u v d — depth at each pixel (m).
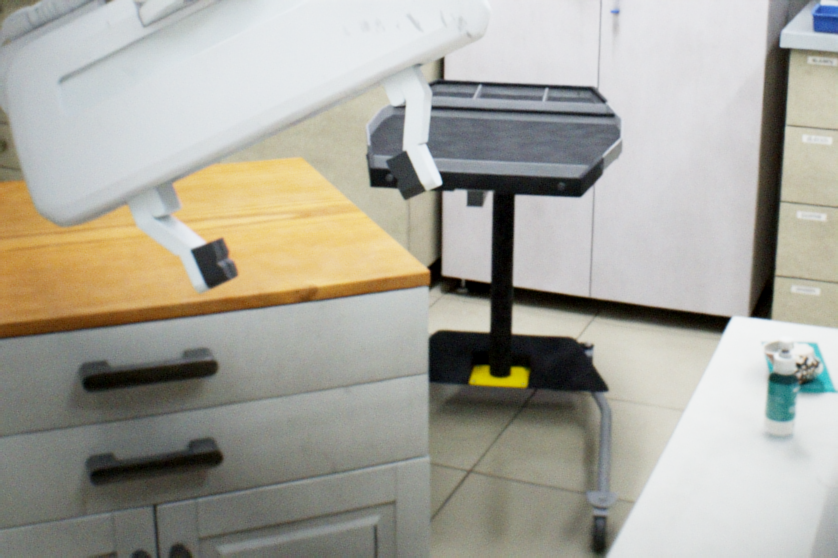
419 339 1.700
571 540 2.420
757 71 3.330
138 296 1.549
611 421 2.796
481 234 3.628
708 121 3.387
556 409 2.992
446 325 3.476
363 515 1.701
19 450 1.464
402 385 1.698
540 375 2.932
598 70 3.466
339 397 1.656
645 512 1.166
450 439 2.820
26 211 1.848
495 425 2.898
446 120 2.781
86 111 0.494
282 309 1.602
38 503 1.482
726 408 1.389
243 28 0.497
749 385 1.450
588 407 3.008
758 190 3.390
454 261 3.666
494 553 2.363
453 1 0.491
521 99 3.012
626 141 3.462
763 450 1.293
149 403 1.535
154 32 0.497
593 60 3.461
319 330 1.630
